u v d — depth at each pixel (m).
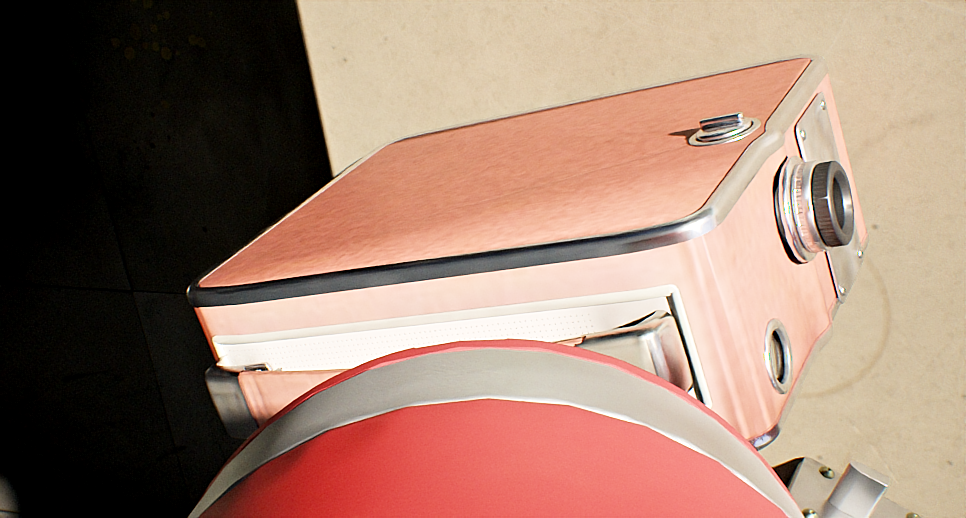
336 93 0.436
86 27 1.683
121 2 1.644
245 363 0.337
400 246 0.317
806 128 0.329
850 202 0.315
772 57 0.371
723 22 0.372
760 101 0.334
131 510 2.033
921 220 0.372
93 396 1.963
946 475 0.400
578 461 0.108
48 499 2.106
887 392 0.397
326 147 0.447
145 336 1.867
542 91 0.404
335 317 0.317
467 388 0.128
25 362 1.995
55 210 1.839
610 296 0.281
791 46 0.367
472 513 0.096
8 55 1.758
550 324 0.291
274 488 0.115
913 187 0.369
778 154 0.307
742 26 0.370
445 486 0.102
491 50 0.406
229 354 0.339
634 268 0.276
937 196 0.367
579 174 0.325
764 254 0.295
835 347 0.398
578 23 0.390
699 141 0.319
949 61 0.351
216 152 1.679
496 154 0.369
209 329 0.339
